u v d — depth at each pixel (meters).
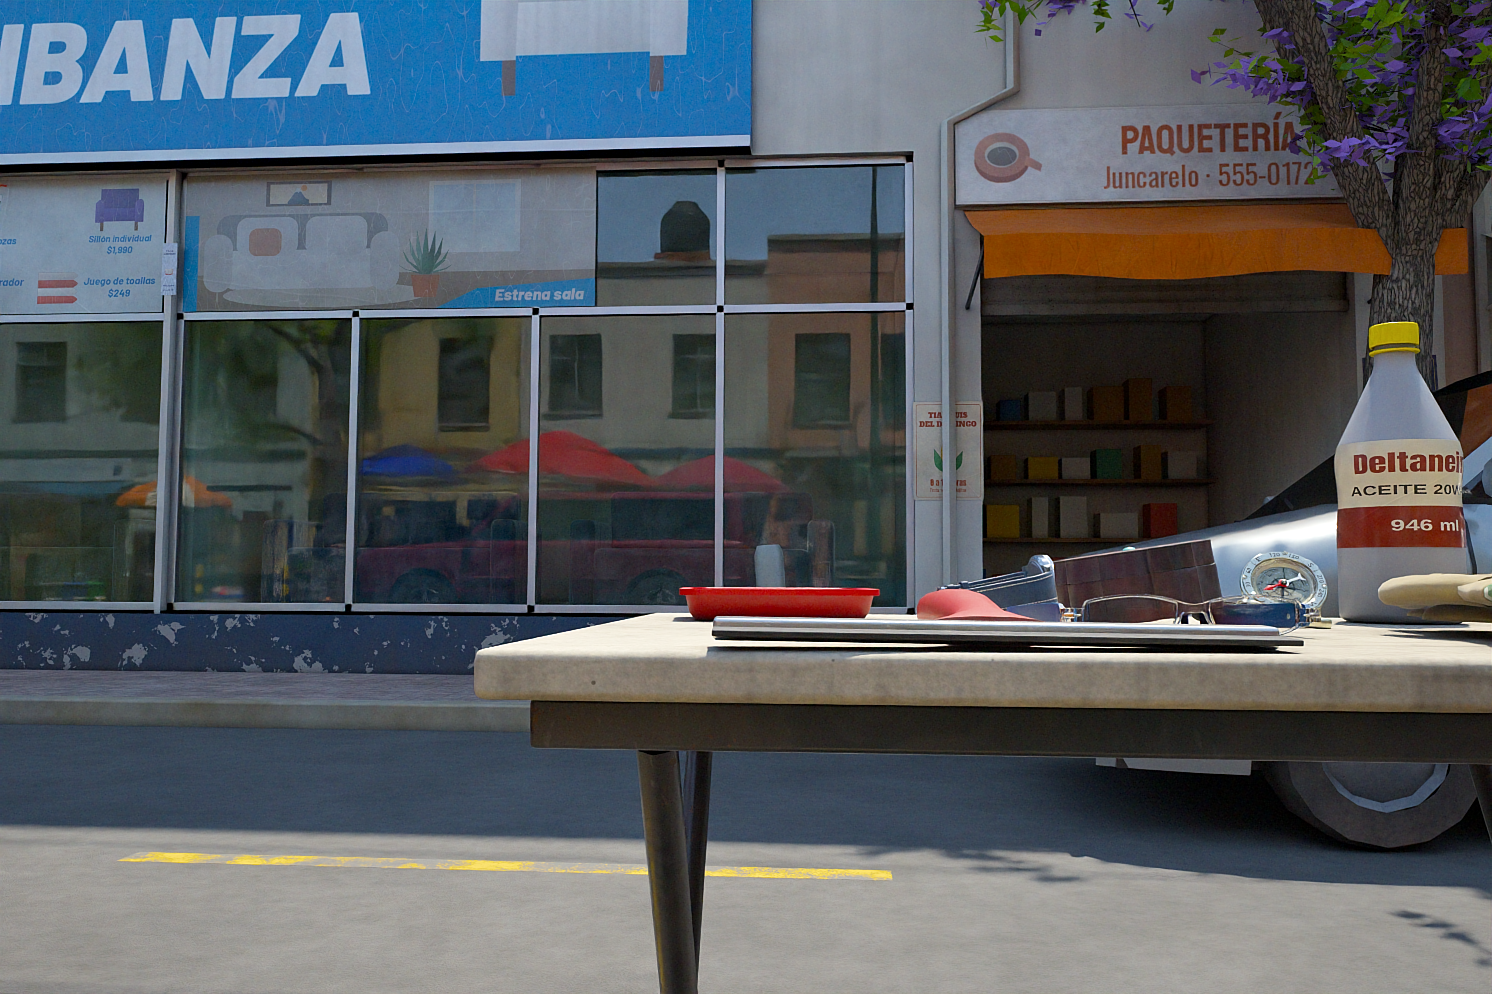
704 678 0.505
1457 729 0.498
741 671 0.504
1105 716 0.510
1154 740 0.507
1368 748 0.500
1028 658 0.495
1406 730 0.499
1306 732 0.503
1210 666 0.488
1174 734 0.507
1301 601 0.796
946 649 0.524
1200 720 0.506
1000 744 0.512
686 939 0.602
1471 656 0.494
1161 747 0.507
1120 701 0.491
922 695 0.497
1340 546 0.854
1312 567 0.804
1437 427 0.822
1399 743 0.499
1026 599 0.805
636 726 0.526
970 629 0.528
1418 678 0.481
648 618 0.865
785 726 0.520
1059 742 0.511
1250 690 0.486
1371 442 0.831
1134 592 0.687
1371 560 0.826
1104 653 0.502
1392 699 0.481
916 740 0.515
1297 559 0.811
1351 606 0.840
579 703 0.529
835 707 0.519
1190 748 0.506
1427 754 0.498
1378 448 0.826
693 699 0.506
